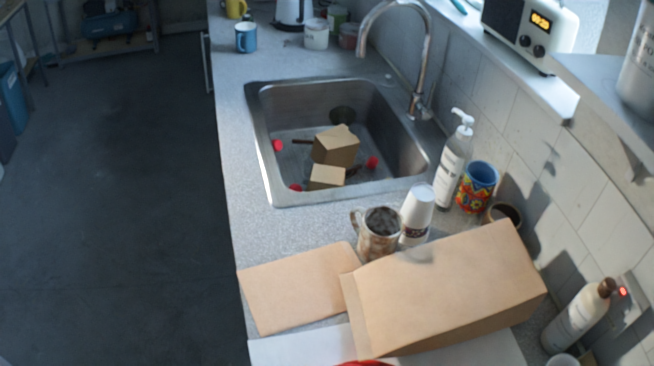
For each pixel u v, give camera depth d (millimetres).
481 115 899
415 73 1215
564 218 634
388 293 641
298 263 758
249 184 927
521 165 766
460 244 666
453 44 972
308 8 1550
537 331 600
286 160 1249
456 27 916
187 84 3049
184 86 3026
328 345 624
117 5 3312
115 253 1832
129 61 3396
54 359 1350
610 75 366
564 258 631
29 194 2114
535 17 681
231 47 1479
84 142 2505
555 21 630
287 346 623
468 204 829
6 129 2326
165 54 3471
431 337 602
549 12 641
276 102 1292
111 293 1653
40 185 2178
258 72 1327
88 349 1417
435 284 619
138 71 3241
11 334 1400
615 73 373
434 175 943
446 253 660
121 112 2770
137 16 3400
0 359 1173
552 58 387
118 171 2290
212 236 1939
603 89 335
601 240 529
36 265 1728
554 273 659
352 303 662
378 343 585
